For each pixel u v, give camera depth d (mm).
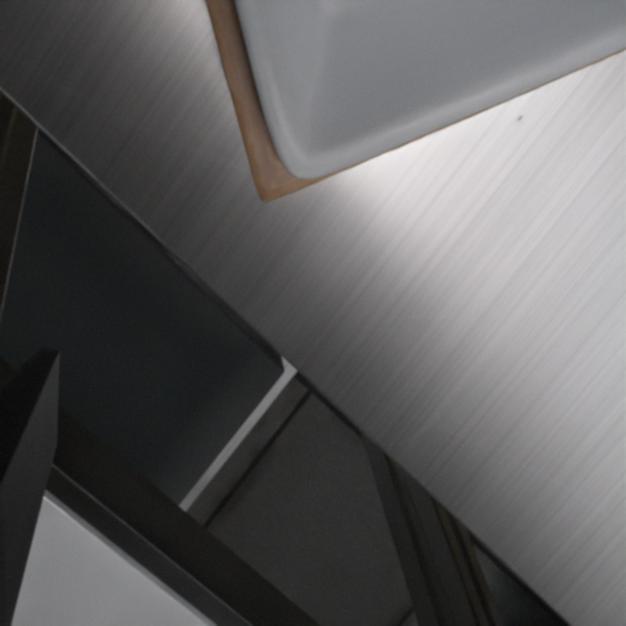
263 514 1283
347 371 290
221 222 267
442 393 298
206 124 257
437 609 662
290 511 1288
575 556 330
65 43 244
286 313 280
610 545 331
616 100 274
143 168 259
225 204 266
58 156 817
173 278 872
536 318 295
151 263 863
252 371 918
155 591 367
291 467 1264
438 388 298
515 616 1416
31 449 88
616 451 317
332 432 1256
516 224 282
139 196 261
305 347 285
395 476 774
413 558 703
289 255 274
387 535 1327
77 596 362
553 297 293
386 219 275
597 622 342
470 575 688
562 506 321
